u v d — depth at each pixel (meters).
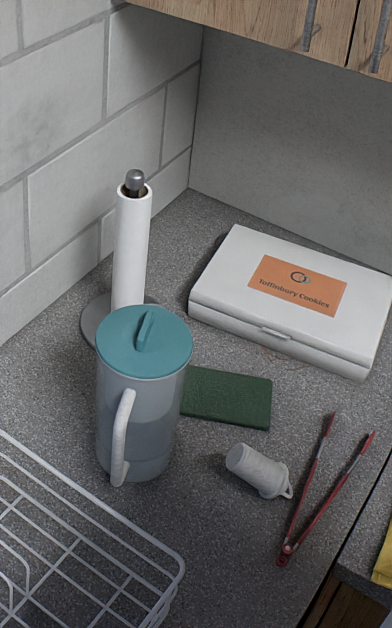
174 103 1.449
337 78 1.300
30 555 0.908
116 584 0.874
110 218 1.395
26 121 1.081
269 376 1.172
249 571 0.885
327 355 1.160
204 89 1.505
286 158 1.442
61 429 1.084
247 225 1.519
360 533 0.925
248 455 0.952
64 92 1.134
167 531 0.939
